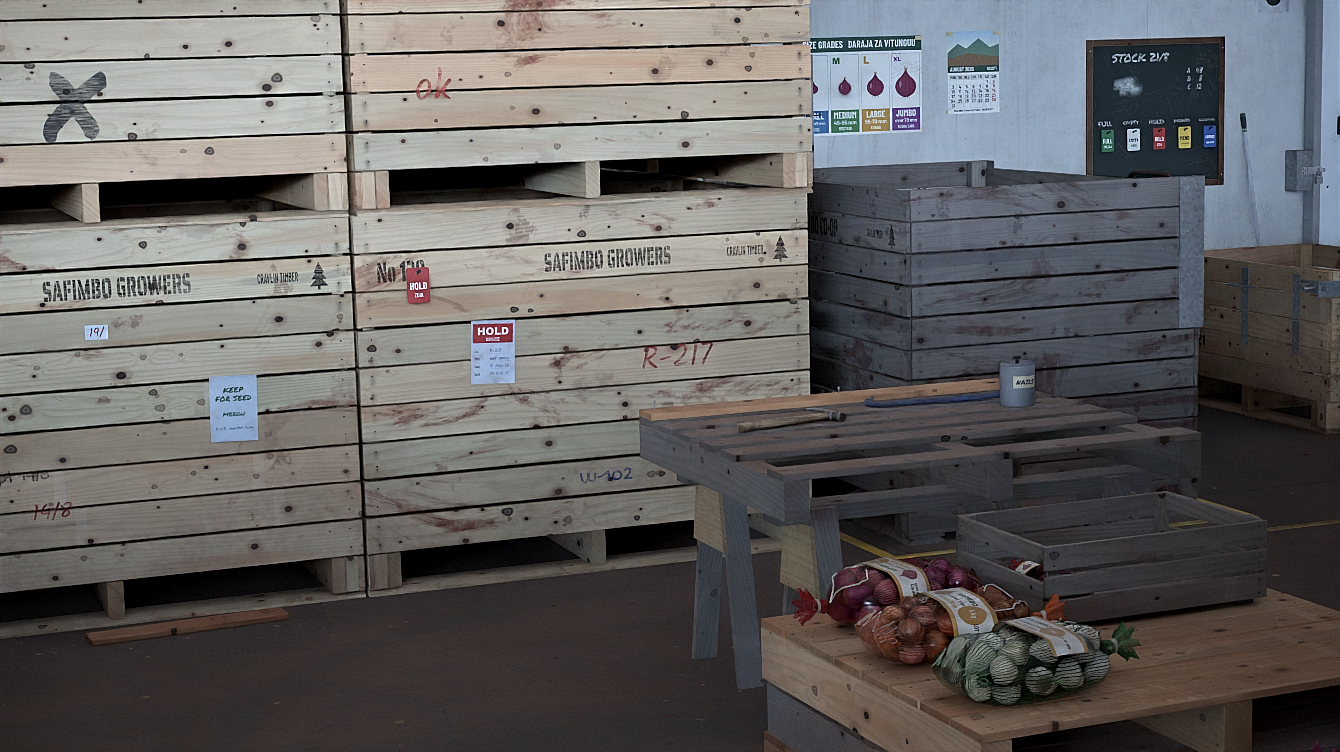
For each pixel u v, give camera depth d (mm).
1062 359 7918
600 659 6437
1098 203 7891
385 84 7029
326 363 7115
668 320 7513
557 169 7580
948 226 7684
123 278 6849
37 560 6864
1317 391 9789
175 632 6838
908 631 4658
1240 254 10884
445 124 7116
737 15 7431
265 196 7760
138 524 6962
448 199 8399
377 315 7145
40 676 6414
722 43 7424
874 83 11227
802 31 7524
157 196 8096
